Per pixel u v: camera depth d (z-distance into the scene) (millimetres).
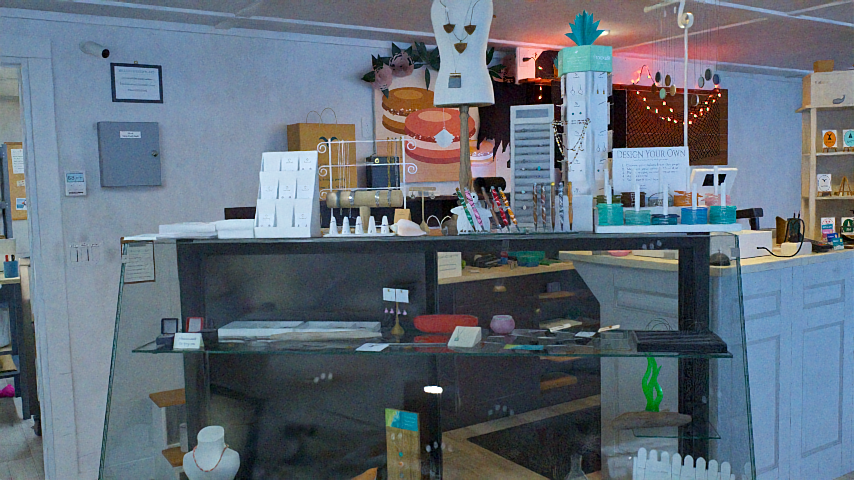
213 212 3836
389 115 4323
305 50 4058
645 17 3832
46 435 3473
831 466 3506
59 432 3486
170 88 3688
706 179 3217
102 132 3453
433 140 4494
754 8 3657
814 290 3358
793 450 3327
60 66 3422
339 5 3401
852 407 3578
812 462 3416
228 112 3850
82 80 3474
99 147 3494
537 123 2273
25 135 3386
